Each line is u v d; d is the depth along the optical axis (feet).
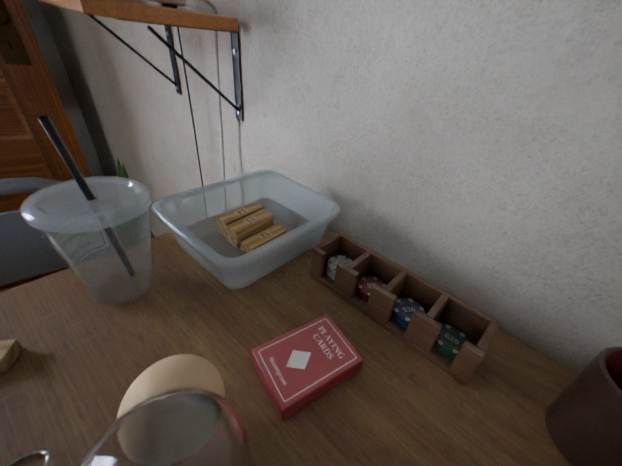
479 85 1.093
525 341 1.337
